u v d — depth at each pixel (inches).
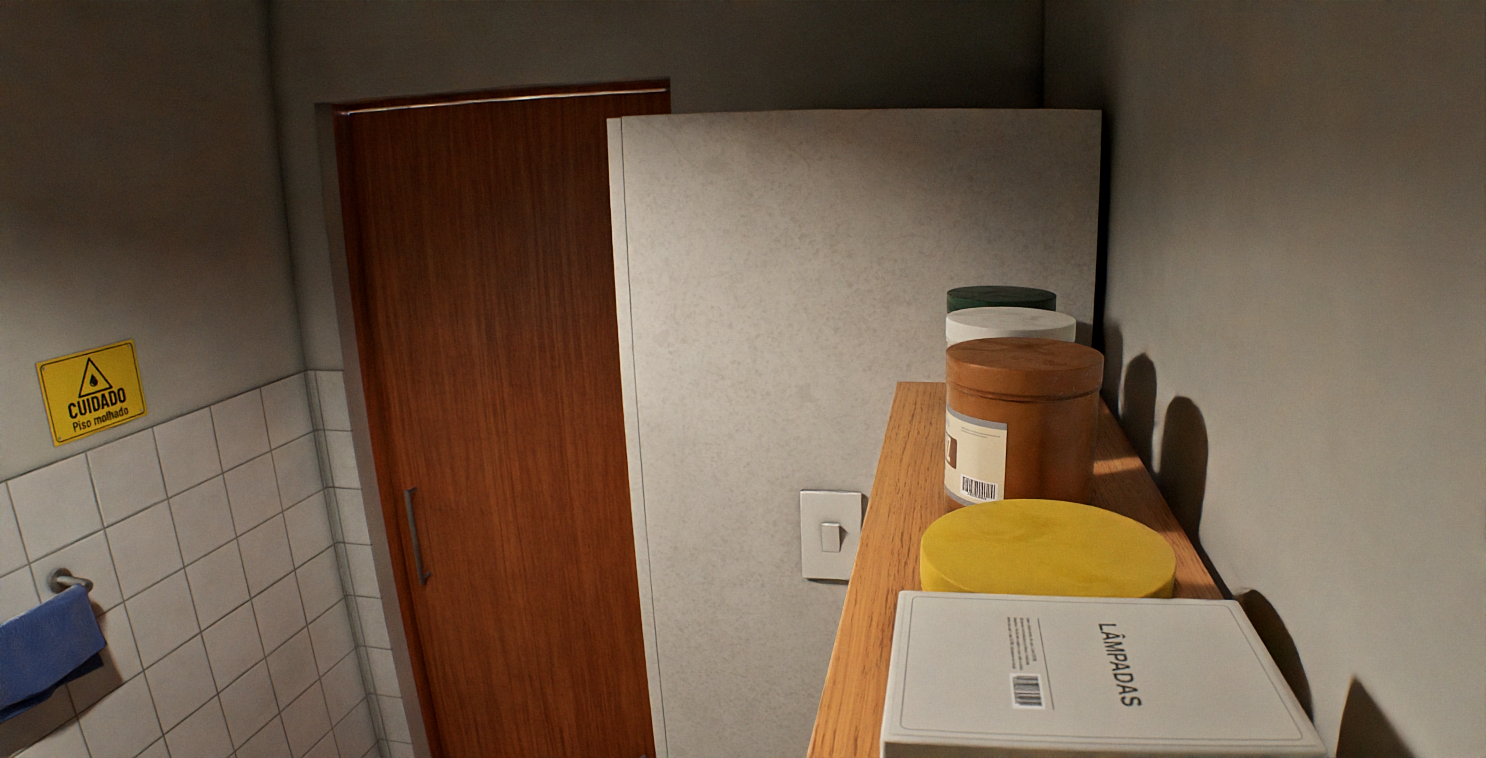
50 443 50.81
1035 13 61.20
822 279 38.45
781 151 37.25
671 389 40.68
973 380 21.86
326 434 77.77
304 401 75.99
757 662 43.88
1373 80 12.83
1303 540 15.63
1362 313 13.45
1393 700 11.83
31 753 48.63
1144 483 25.90
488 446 81.05
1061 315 28.52
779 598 42.76
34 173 48.88
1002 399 21.49
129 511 56.80
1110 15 35.55
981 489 22.40
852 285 38.35
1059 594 14.96
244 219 67.85
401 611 85.22
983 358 22.42
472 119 73.16
